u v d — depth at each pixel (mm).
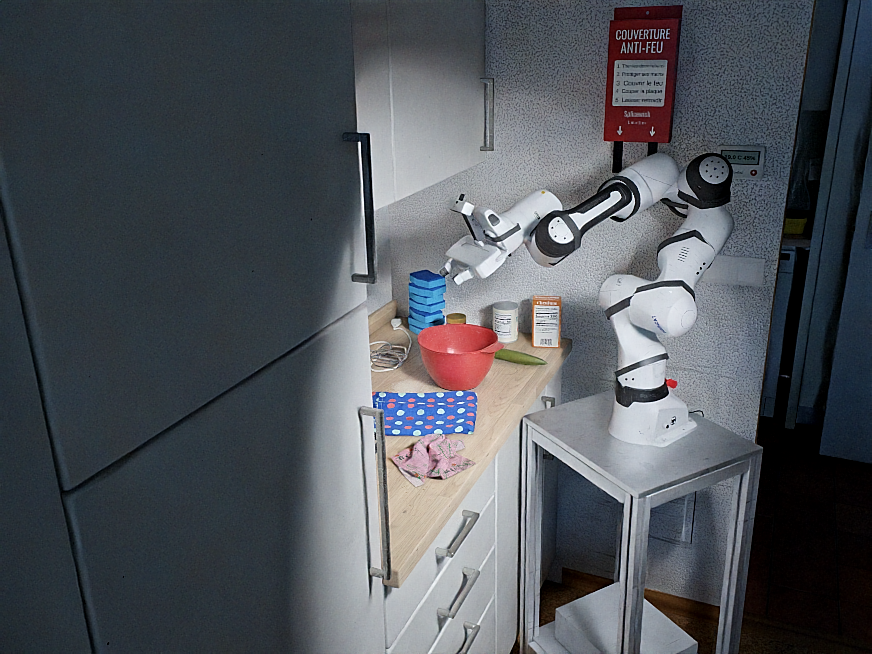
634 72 2105
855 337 3331
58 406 750
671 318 1806
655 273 2304
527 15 2217
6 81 664
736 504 2001
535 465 2153
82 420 777
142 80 795
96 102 748
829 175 3376
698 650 2490
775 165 2089
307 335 1127
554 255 1839
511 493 2165
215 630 1016
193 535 952
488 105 2342
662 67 2074
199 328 916
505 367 2277
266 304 1029
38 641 764
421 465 1756
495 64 2295
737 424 2352
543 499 2502
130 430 837
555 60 2225
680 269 1873
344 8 1115
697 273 1890
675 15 2067
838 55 3362
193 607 969
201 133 881
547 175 2338
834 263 3519
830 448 3519
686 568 2572
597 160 2266
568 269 2405
